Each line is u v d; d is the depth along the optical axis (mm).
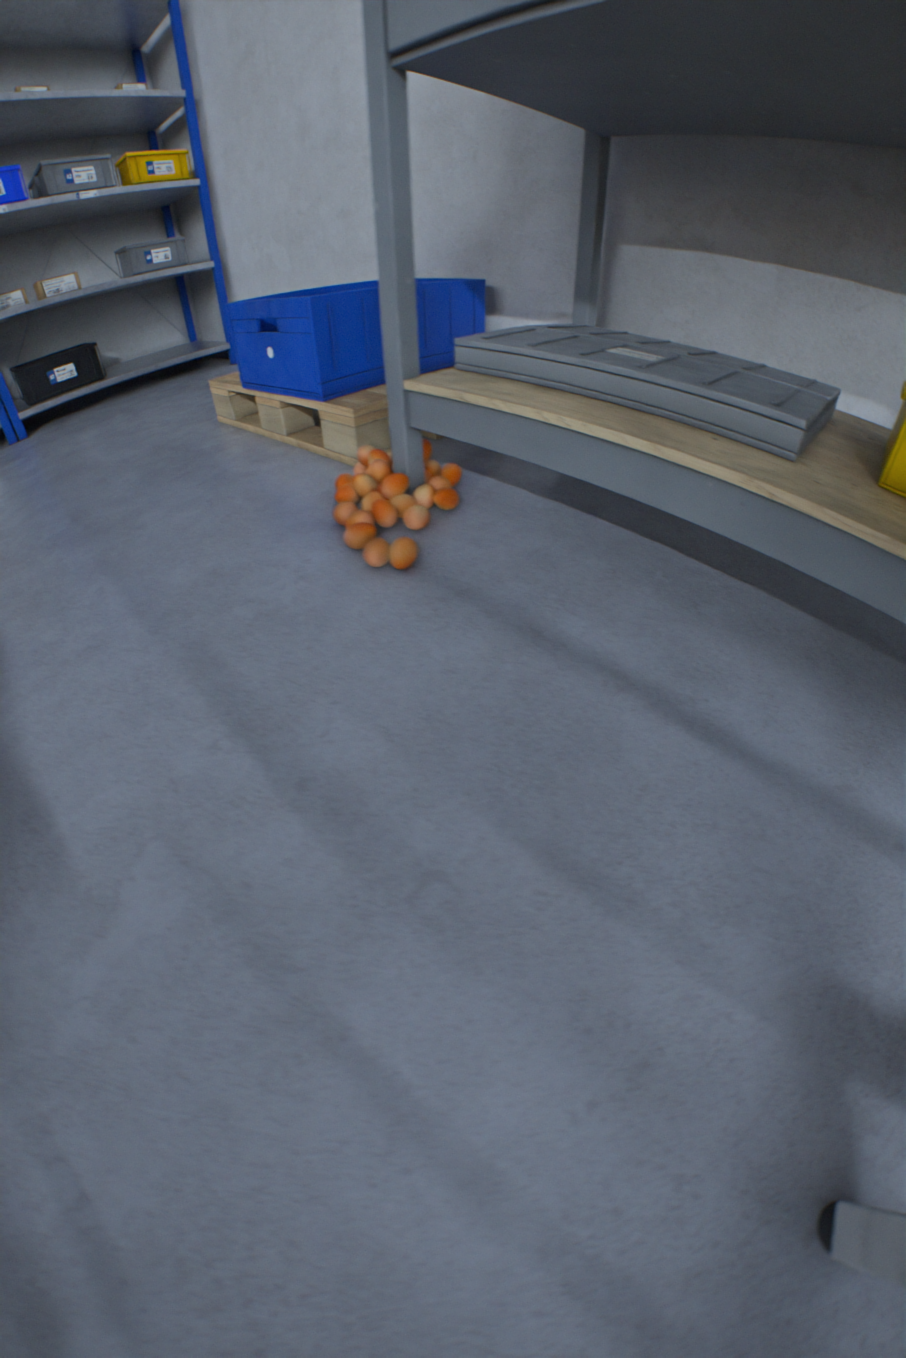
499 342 754
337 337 981
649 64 401
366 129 1140
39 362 1626
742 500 522
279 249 1710
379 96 468
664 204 842
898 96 328
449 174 1099
